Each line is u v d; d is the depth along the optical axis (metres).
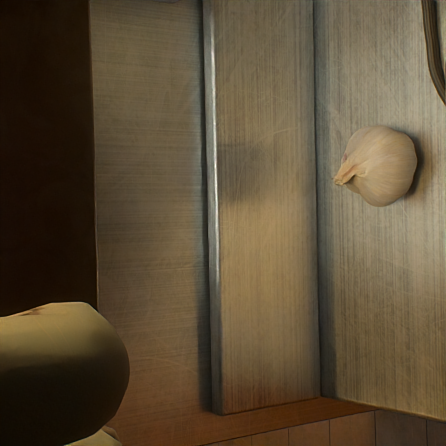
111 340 0.107
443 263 0.581
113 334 0.108
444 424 1.580
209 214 0.620
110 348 0.106
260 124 0.636
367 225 0.631
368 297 0.632
